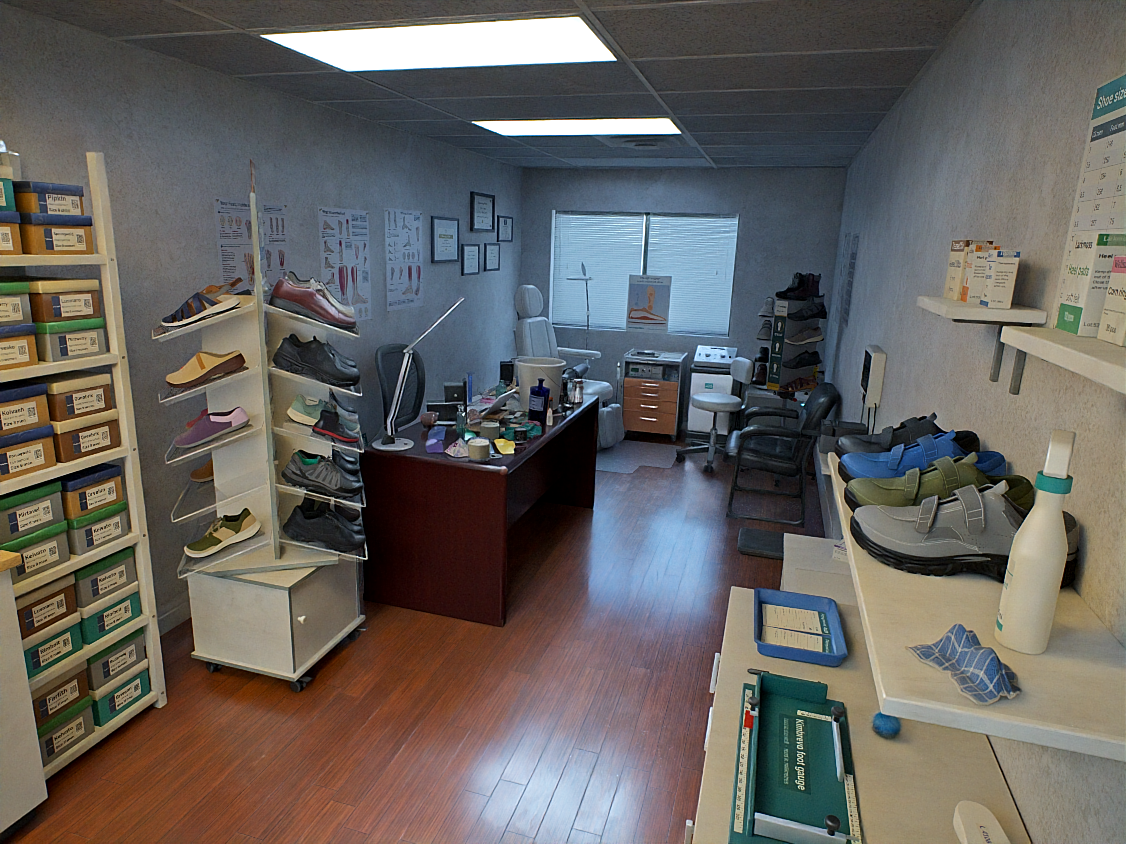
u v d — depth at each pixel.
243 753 2.456
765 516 4.784
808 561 2.687
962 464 1.189
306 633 2.808
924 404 2.145
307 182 3.818
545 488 4.465
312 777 2.358
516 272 6.981
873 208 3.928
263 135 3.466
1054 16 1.374
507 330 6.907
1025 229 1.410
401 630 3.255
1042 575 0.831
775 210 6.281
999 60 1.726
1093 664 0.841
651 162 5.991
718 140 4.691
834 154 5.187
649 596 3.645
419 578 3.376
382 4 2.156
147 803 2.229
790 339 5.164
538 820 2.213
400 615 3.384
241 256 3.403
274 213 3.592
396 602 3.447
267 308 2.710
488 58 2.724
